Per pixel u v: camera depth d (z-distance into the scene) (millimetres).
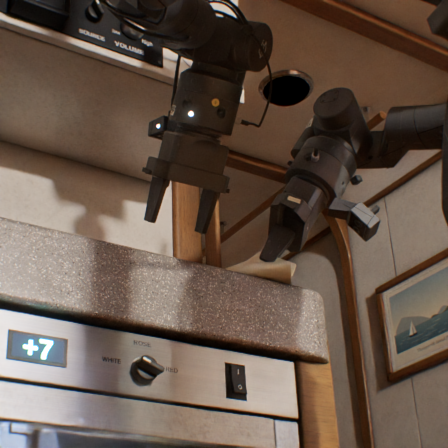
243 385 1067
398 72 2577
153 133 1252
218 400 1048
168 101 1522
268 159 2974
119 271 1028
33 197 1598
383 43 2414
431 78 2609
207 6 1079
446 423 2473
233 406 1056
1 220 972
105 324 1012
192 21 1049
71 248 1006
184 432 1004
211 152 1171
